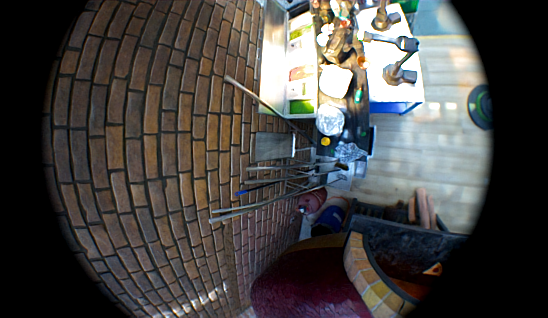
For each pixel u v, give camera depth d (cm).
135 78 42.9
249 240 108.9
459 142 59.3
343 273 44.6
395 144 117.7
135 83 43.2
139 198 46.2
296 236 198.1
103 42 26.7
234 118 91.3
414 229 38.8
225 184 89.1
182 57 59.2
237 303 96.3
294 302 41.6
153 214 51.5
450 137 67.9
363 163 145.9
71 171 21.3
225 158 87.8
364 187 142.5
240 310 99.2
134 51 39.8
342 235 80.7
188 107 66.3
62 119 18.0
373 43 78.0
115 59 33.7
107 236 29.5
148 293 34.9
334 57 81.7
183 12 52.8
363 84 80.8
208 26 67.2
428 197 75.9
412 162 101.5
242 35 88.3
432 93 81.6
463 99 52.9
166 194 58.0
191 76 65.1
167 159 59.1
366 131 81.1
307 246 90.2
